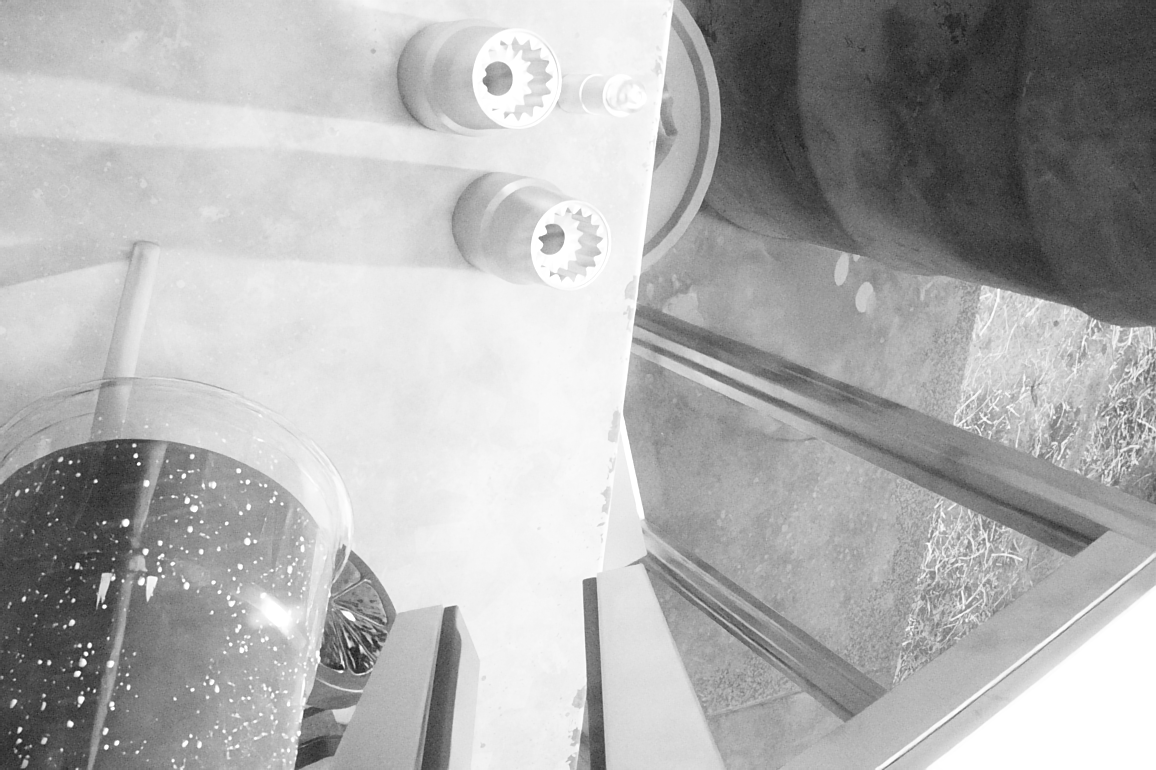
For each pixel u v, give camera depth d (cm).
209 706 17.0
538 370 30.7
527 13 27.2
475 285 28.8
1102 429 215.4
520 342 30.1
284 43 24.1
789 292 154.0
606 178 30.0
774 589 172.3
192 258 24.5
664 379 146.1
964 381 184.4
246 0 23.4
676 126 91.7
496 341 29.7
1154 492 238.5
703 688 170.4
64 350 23.5
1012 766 50.4
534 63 23.9
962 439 71.7
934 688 50.8
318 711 29.4
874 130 100.0
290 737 19.0
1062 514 62.2
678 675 10.0
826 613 181.9
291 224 25.5
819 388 84.8
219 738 16.8
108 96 22.4
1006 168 87.5
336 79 25.0
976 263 102.9
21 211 22.2
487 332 29.4
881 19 95.2
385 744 10.0
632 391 143.7
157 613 17.6
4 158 21.7
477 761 34.0
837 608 183.2
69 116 22.1
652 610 11.0
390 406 28.5
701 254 143.0
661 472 151.0
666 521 154.5
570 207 24.6
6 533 18.8
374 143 26.1
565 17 27.8
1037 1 79.1
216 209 24.5
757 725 181.2
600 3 28.2
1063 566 57.0
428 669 11.0
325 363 27.1
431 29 25.0
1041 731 50.9
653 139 30.5
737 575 166.4
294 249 25.8
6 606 17.5
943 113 91.1
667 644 10.4
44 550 18.0
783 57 108.4
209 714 16.9
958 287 175.0
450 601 31.5
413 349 28.4
